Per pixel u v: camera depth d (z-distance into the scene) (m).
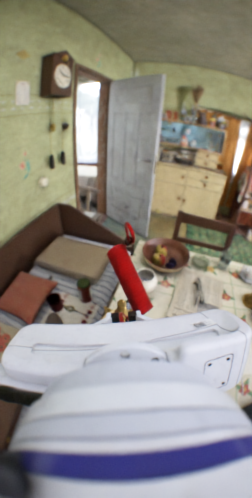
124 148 1.936
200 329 0.129
